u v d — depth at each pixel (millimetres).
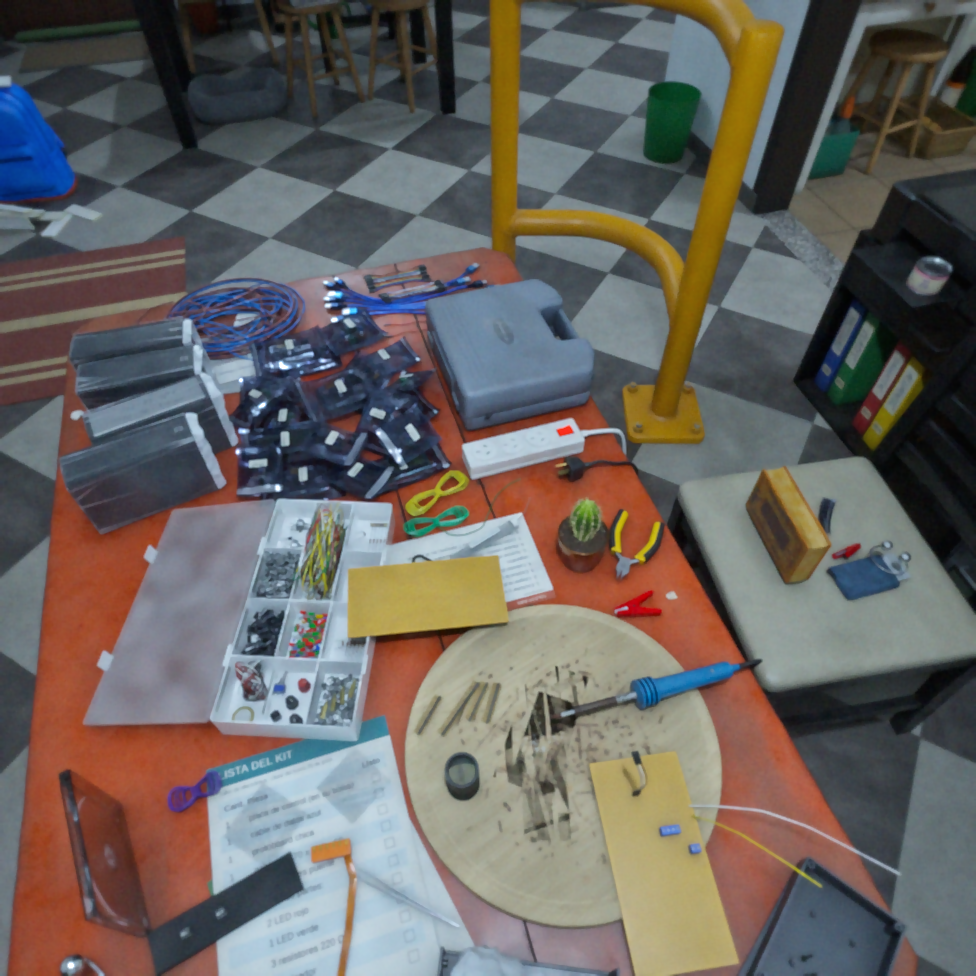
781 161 2743
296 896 720
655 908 693
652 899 697
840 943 685
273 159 3242
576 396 1137
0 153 2813
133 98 3670
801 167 2790
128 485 972
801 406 2203
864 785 1489
